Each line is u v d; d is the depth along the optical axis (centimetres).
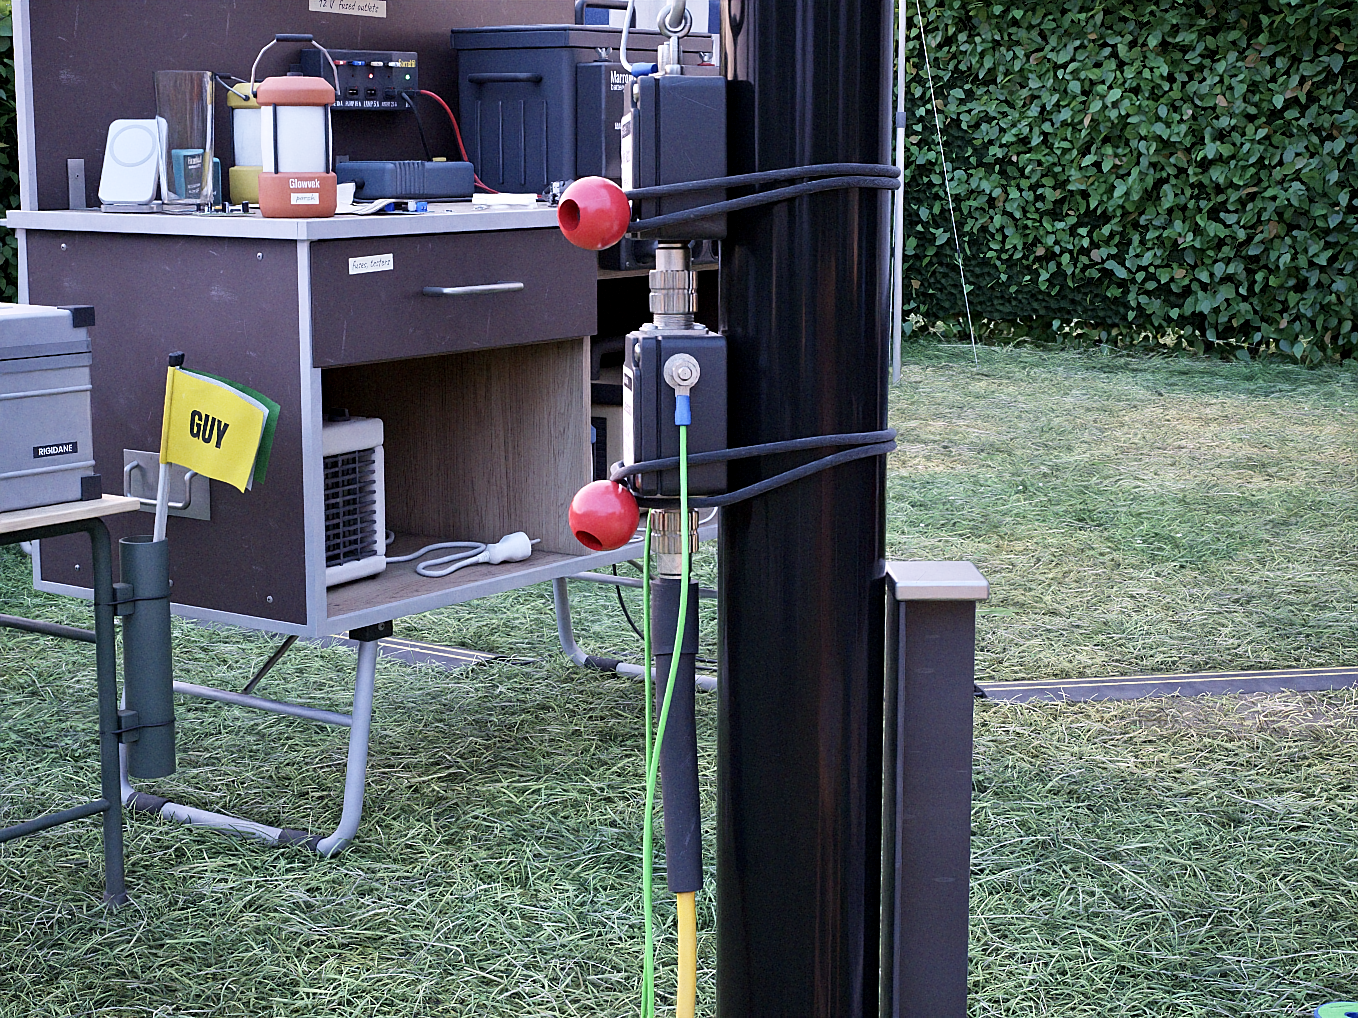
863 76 85.5
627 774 305.5
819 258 86.0
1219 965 233.1
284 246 250.5
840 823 89.9
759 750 89.5
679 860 90.3
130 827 282.2
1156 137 793.9
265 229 249.5
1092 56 807.8
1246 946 235.3
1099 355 824.7
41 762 311.0
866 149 86.1
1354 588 417.0
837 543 88.0
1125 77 797.7
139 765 252.4
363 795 289.4
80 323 240.7
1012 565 443.4
